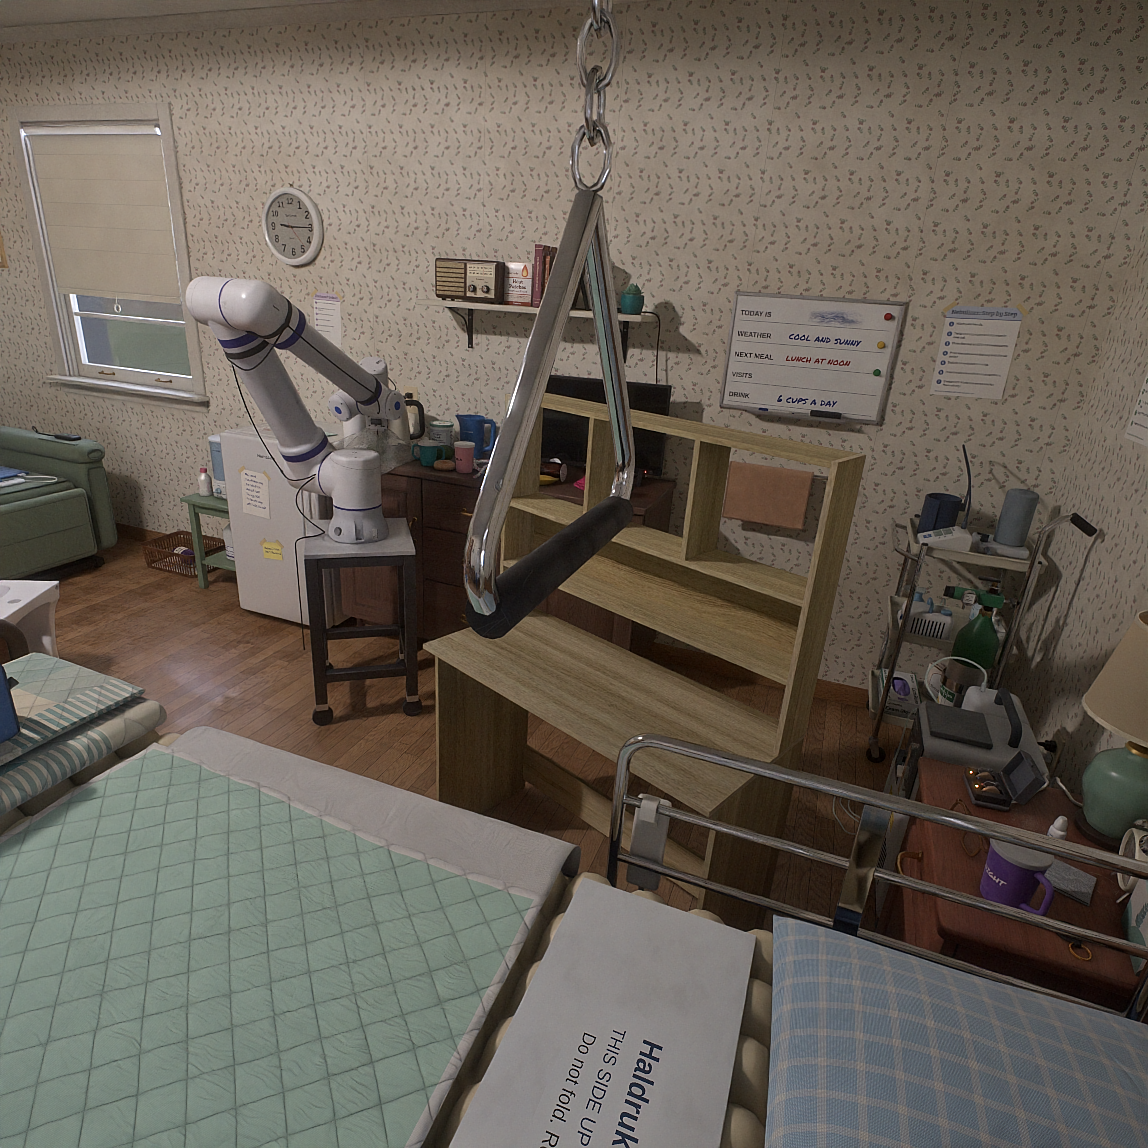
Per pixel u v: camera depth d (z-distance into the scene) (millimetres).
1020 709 1769
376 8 2635
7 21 3135
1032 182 2142
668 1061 811
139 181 3285
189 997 846
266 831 1103
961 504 2371
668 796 2275
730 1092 817
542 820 2135
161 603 3337
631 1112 758
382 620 3019
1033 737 1656
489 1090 770
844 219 2344
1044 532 1920
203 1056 783
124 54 3090
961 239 2250
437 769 1954
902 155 2233
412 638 2476
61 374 3839
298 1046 799
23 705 1249
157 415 3711
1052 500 2384
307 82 2840
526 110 2583
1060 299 2210
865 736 2668
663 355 2694
